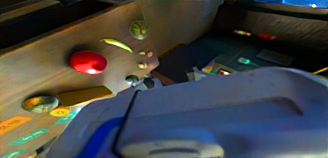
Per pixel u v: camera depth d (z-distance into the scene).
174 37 2.026
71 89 0.378
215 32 2.859
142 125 0.072
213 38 2.722
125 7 0.312
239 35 2.583
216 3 2.196
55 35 0.251
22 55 0.237
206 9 2.099
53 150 0.073
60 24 0.505
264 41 2.353
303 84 0.059
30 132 0.386
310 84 0.057
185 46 2.180
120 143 0.062
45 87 0.315
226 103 0.066
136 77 0.535
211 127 0.055
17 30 0.431
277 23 1.977
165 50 2.127
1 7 0.622
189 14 1.852
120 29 0.348
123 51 0.417
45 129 0.420
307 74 0.064
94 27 0.294
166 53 2.141
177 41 2.199
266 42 2.345
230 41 2.574
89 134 0.079
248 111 0.059
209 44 2.601
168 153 0.052
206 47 2.540
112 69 0.443
